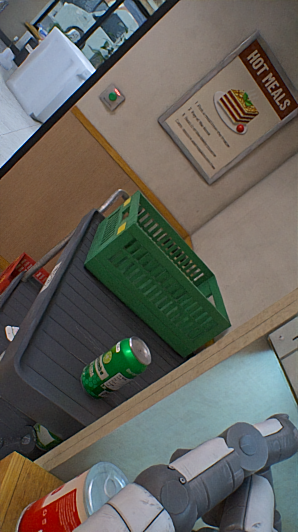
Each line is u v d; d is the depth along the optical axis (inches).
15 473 17.01
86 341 28.76
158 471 6.30
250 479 7.52
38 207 76.41
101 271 36.13
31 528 14.89
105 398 26.23
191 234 79.96
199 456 6.75
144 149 71.94
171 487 6.03
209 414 16.98
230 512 6.51
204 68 65.86
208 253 66.80
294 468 18.84
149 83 66.79
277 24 62.99
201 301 38.05
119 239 34.67
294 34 63.69
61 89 159.33
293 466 18.77
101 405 25.40
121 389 28.51
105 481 15.41
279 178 69.32
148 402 17.03
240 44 64.27
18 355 20.77
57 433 21.83
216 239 68.88
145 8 209.86
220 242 66.69
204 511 6.30
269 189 68.81
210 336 40.12
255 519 6.25
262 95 67.62
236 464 6.79
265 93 67.48
